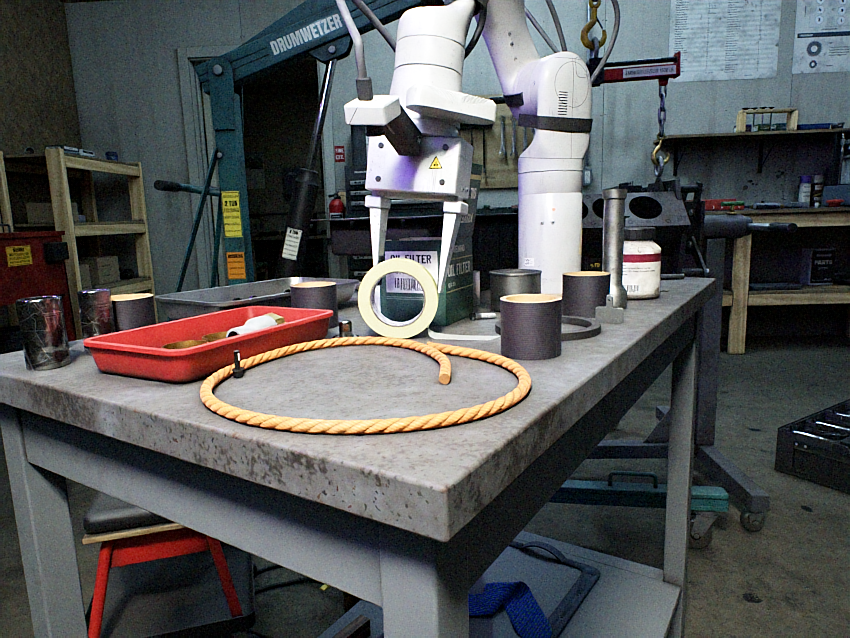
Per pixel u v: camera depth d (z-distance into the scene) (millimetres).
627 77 1843
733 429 2496
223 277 4513
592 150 4052
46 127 3866
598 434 574
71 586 625
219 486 414
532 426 363
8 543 1774
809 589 1445
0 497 2080
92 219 4221
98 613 1146
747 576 1504
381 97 498
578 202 843
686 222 1720
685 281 1022
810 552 1598
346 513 349
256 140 6853
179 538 1199
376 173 605
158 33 4070
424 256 676
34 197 3741
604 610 1062
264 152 6871
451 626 335
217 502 418
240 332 546
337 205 4072
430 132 577
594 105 4001
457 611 339
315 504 363
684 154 4024
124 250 4348
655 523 1771
